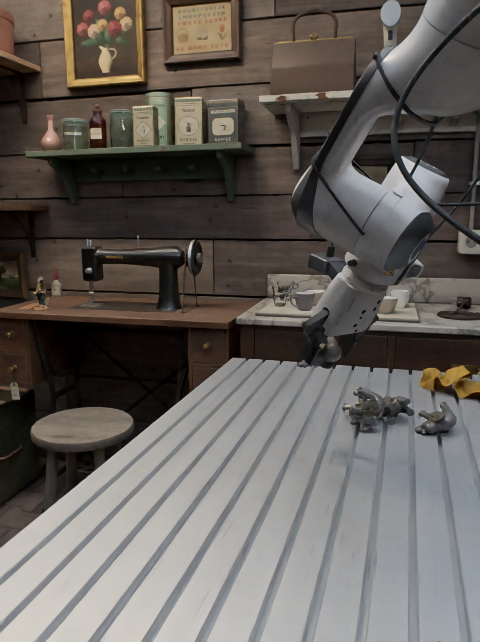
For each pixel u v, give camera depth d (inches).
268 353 68.44
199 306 81.38
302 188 28.18
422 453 36.48
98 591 23.16
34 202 93.27
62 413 72.74
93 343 91.41
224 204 84.78
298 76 72.81
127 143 87.08
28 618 21.55
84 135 88.74
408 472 33.82
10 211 87.97
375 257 27.72
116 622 21.36
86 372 96.40
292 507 29.86
